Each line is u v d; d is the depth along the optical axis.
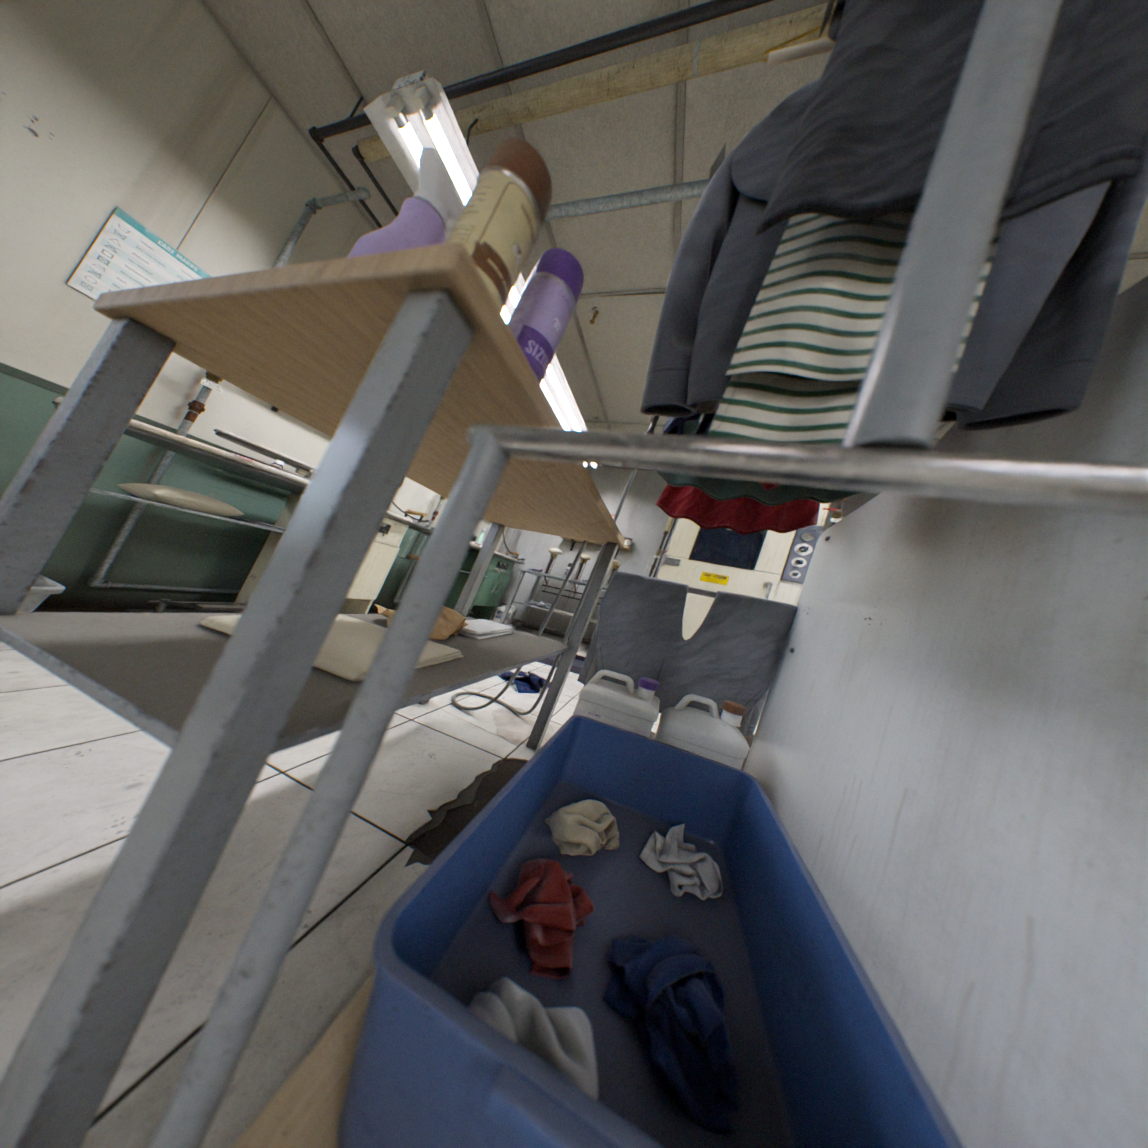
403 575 2.595
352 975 0.352
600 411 2.813
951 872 0.288
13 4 0.821
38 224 0.933
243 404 1.439
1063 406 0.288
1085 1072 0.187
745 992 0.339
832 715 0.539
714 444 0.163
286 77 1.177
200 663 0.327
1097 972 0.195
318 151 1.380
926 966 0.281
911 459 0.138
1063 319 0.313
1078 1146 0.180
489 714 1.094
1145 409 0.271
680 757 0.612
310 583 0.203
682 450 0.167
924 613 0.425
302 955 0.359
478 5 0.937
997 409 0.316
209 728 0.189
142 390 0.367
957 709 0.336
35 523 0.335
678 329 0.421
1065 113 0.242
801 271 0.313
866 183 0.267
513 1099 0.158
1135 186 0.306
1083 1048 0.190
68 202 0.960
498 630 0.841
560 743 0.590
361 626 0.563
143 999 0.195
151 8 0.976
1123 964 0.187
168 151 1.077
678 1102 0.251
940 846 0.305
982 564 0.368
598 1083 0.251
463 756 0.813
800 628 0.786
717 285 0.398
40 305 0.973
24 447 1.023
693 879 0.443
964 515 0.418
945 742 0.336
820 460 0.149
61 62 0.891
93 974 0.173
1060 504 0.132
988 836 0.271
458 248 0.207
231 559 1.581
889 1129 0.199
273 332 0.314
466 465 0.201
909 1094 0.198
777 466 0.156
